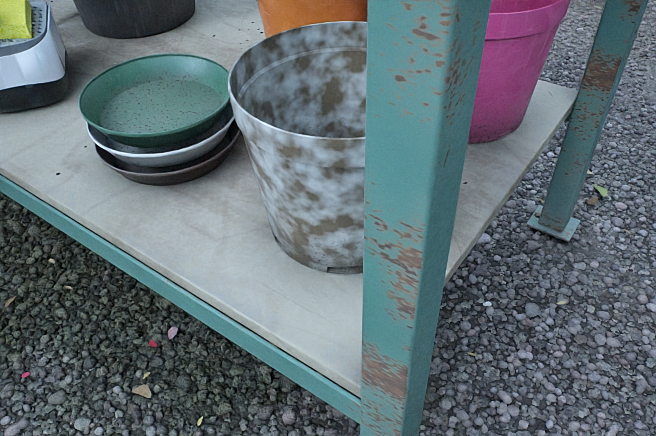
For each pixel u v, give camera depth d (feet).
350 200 1.317
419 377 1.189
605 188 2.801
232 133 2.010
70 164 1.947
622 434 1.887
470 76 0.729
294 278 1.542
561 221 2.499
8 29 2.070
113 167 1.790
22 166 1.946
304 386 1.452
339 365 1.340
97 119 1.830
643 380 2.012
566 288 2.347
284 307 1.470
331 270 1.559
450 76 0.671
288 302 1.482
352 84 1.692
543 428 1.909
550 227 2.553
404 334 1.028
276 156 1.280
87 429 1.941
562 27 4.116
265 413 1.962
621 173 2.883
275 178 1.349
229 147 1.862
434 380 2.052
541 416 1.941
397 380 1.140
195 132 1.748
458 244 1.619
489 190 1.788
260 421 1.955
